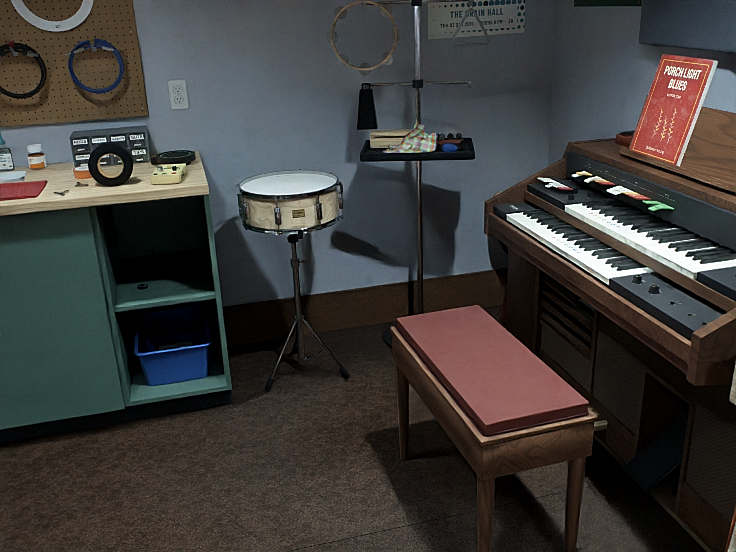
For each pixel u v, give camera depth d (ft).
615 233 6.719
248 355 10.393
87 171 8.314
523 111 10.638
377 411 8.896
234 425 8.735
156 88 9.254
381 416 8.790
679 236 6.411
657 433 7.317
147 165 8.873
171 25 9.047
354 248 10.700
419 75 9.347
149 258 9.776
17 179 8.368
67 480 7.869
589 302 6.454
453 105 10.335
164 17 8.996
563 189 7.844
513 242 7.779
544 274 8.812
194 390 8.837
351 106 9.968
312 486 7.610
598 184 7.784
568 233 7.224
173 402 8.982
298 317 9.506
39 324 7.999
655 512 7.037
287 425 8.690
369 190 10.451
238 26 9.249
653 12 7.976
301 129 9.902
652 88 7.341
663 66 7.232
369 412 8.883
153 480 7.809
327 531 6.972
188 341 9.746
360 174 10.334
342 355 10.280
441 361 6.539
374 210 10.576
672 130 6.984
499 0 9.981
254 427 8.678
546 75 10.537
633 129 8.872
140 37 9.004
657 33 7.961
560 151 10.622
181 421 8.862
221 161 9.776
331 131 10.016
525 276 9.609
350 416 8.817
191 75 9.307
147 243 9.828
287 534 6.956
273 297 10.640
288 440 8.401
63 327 8.078
